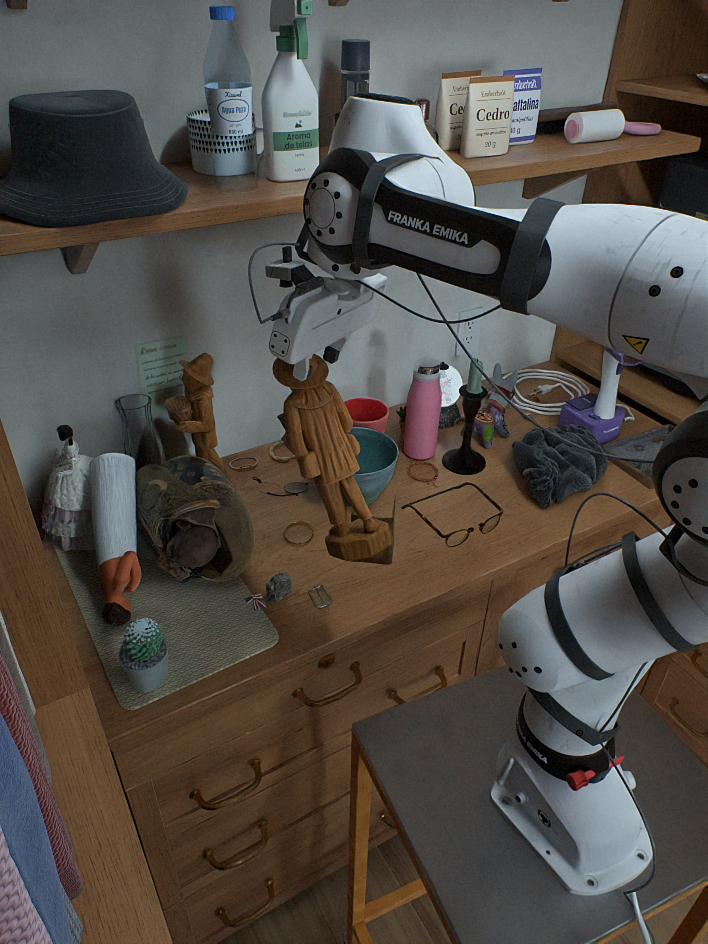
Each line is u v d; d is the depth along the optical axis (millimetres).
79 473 1228
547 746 876
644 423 1659
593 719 823
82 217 874
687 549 604
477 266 560
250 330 1399
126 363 1303
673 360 519
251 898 1489
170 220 939
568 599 719
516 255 536
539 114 1354
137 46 1053
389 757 1013
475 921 844
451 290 1613
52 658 811
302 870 1544
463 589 1232
